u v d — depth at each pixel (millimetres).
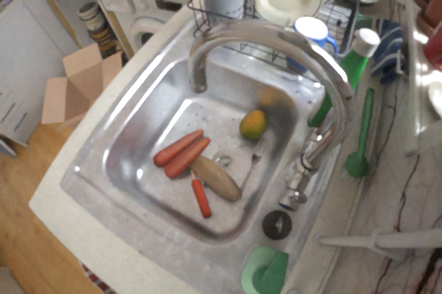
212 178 515
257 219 377
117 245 366
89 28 1352
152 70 520
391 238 160
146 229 372
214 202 544
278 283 193
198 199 511
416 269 151
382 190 295
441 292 107
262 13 517
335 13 547
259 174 561
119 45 1387
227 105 636
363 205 337
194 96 655
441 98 256
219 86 591
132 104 485
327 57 156
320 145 260
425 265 142
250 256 292
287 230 355
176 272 342
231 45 543
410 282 149
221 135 612
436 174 183
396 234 157
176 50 542
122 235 370
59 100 1228
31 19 1102
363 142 376
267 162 569
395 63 389
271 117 589
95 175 424
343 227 355
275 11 505
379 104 443
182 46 546
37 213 393
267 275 197
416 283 141
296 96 468
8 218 1282
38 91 1431
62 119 1183
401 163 270
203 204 506
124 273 346
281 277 195
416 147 237
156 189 562
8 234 1232
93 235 373
